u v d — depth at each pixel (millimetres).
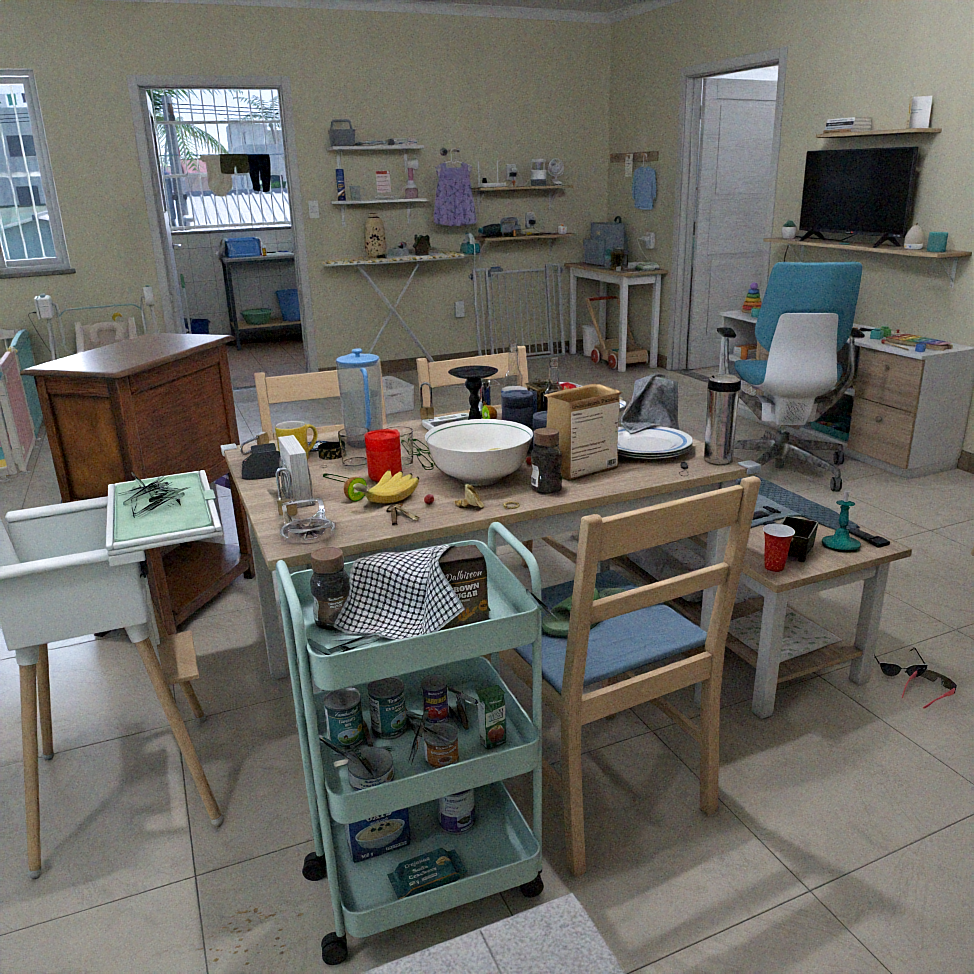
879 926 1609
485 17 5797
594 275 6334
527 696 2375
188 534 1690
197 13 5083
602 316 6878
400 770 1548
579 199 6552
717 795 1909
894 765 2051
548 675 1687
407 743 1622
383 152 5824
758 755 2105
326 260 5738
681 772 2054
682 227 5841
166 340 2770
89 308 4975
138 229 5354
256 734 2237
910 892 1683
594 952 604
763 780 2017
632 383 5877
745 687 2387
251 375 6430
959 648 2544
